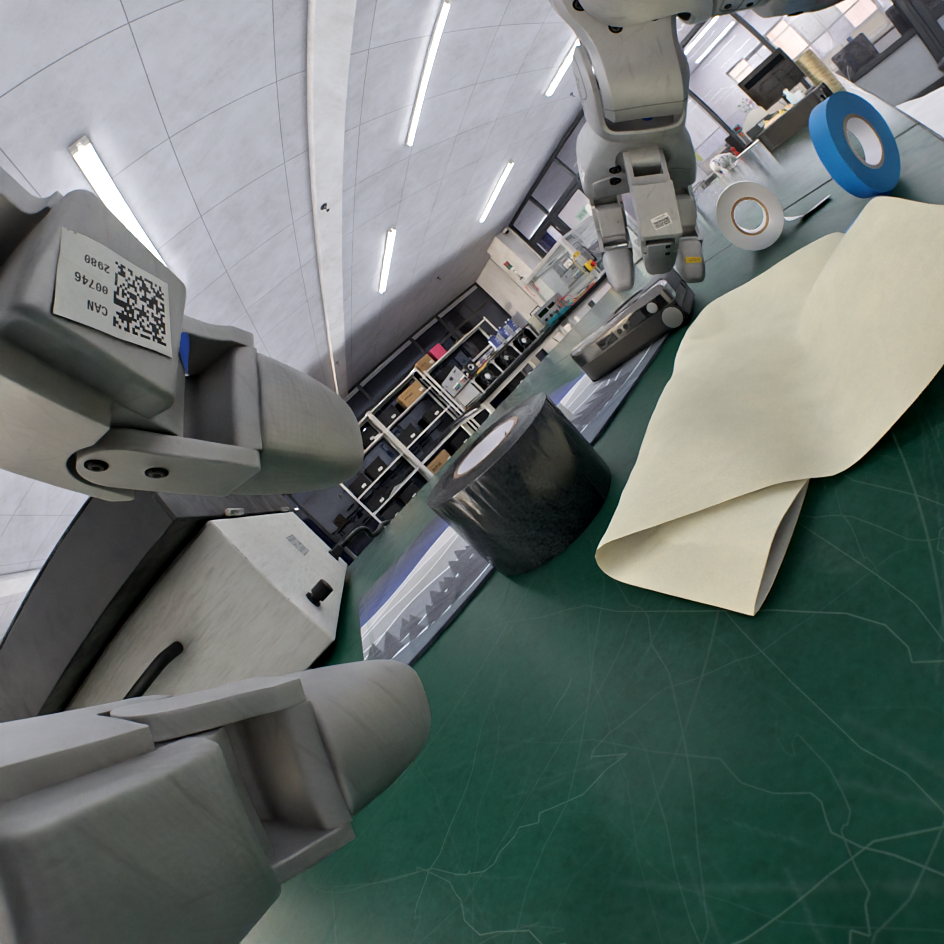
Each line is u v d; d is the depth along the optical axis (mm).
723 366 127
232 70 973
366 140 2131
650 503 107
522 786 75
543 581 155
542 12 1716
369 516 9068
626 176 204
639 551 111
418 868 67
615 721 74
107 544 212
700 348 157
